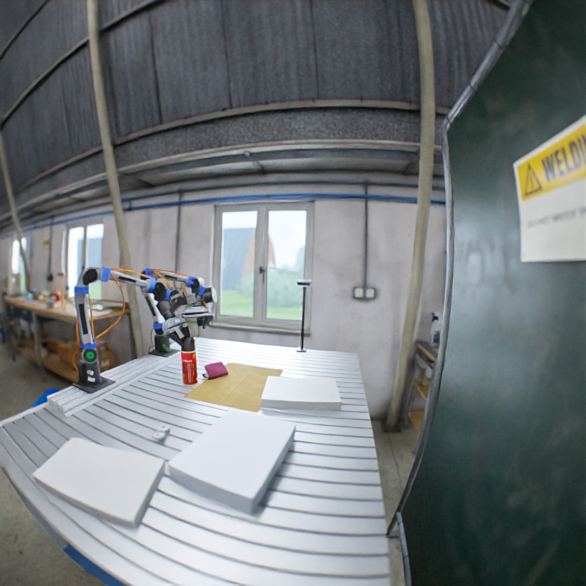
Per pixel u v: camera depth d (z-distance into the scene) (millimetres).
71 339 2736
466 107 523
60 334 2793
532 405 303
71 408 603
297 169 2016
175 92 1484
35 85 1295
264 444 561
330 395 873
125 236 2002
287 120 1493
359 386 1017
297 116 1469
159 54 1305
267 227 2177
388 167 1810
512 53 229
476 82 427
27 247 2931
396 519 827
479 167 525
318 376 1130
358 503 411
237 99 1488
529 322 360
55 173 1961
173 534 302
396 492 1163
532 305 354
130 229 2407
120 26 1069
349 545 303
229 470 458
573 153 185
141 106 1567
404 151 1501
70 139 1808
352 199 1971
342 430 701
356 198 1964
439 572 311
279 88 1407
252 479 437
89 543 201
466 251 640
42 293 2295
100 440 523
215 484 411
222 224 2257
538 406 285
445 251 1847
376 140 1442
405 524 706
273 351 1492
